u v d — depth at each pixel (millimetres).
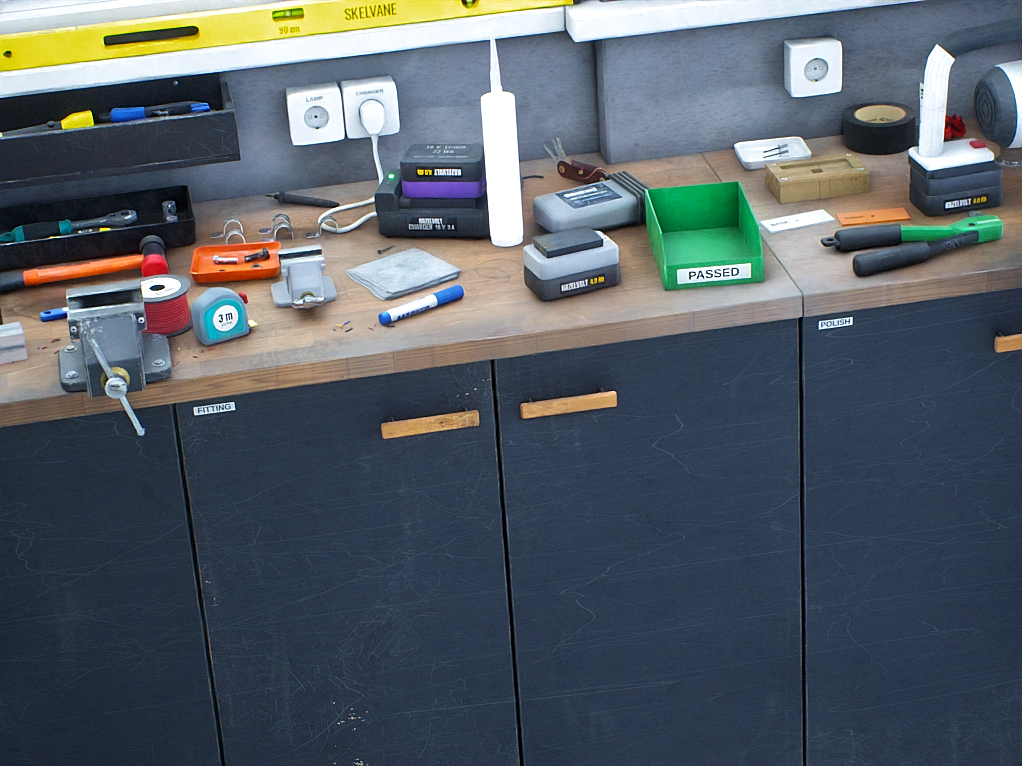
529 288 3466
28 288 3586
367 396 3360
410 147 3666
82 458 3322
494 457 3437
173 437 3333
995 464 3595
